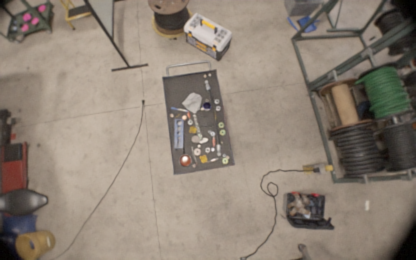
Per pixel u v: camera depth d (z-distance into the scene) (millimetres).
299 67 2681
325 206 2246
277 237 2167
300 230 2183
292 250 2130
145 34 2793
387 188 2286
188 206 2248
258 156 2388
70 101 2546
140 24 2836
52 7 2796
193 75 1709
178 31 2722
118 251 2118
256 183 2313
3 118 2420
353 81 1961
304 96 2578
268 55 2721
